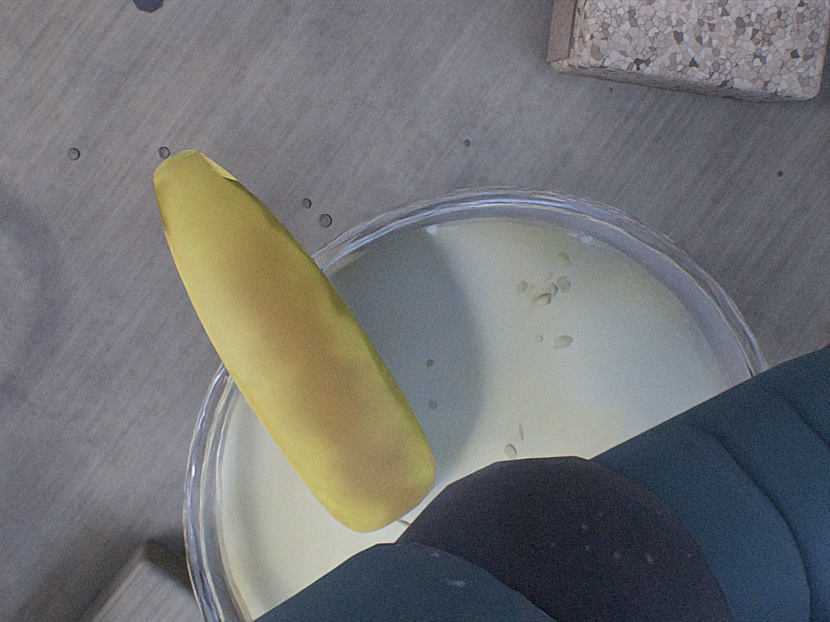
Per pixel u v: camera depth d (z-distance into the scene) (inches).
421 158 11.39
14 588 11.16
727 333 12.31
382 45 11.16
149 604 10.69
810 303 12.46
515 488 2.63
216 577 11.55
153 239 10.98
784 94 10.92
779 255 12.31
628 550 2.52
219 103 10.93
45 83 10.59
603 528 2.53
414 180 11.41
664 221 12.00
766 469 2.82
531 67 11.49
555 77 11.55
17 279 10.78
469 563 2.43
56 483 11.11
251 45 10.92
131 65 10.72
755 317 12.35
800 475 2.83
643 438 2.87
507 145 11.55
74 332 10.95
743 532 2.69
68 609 11.30
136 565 10.73
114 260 10.93
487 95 11.44
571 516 2.52
